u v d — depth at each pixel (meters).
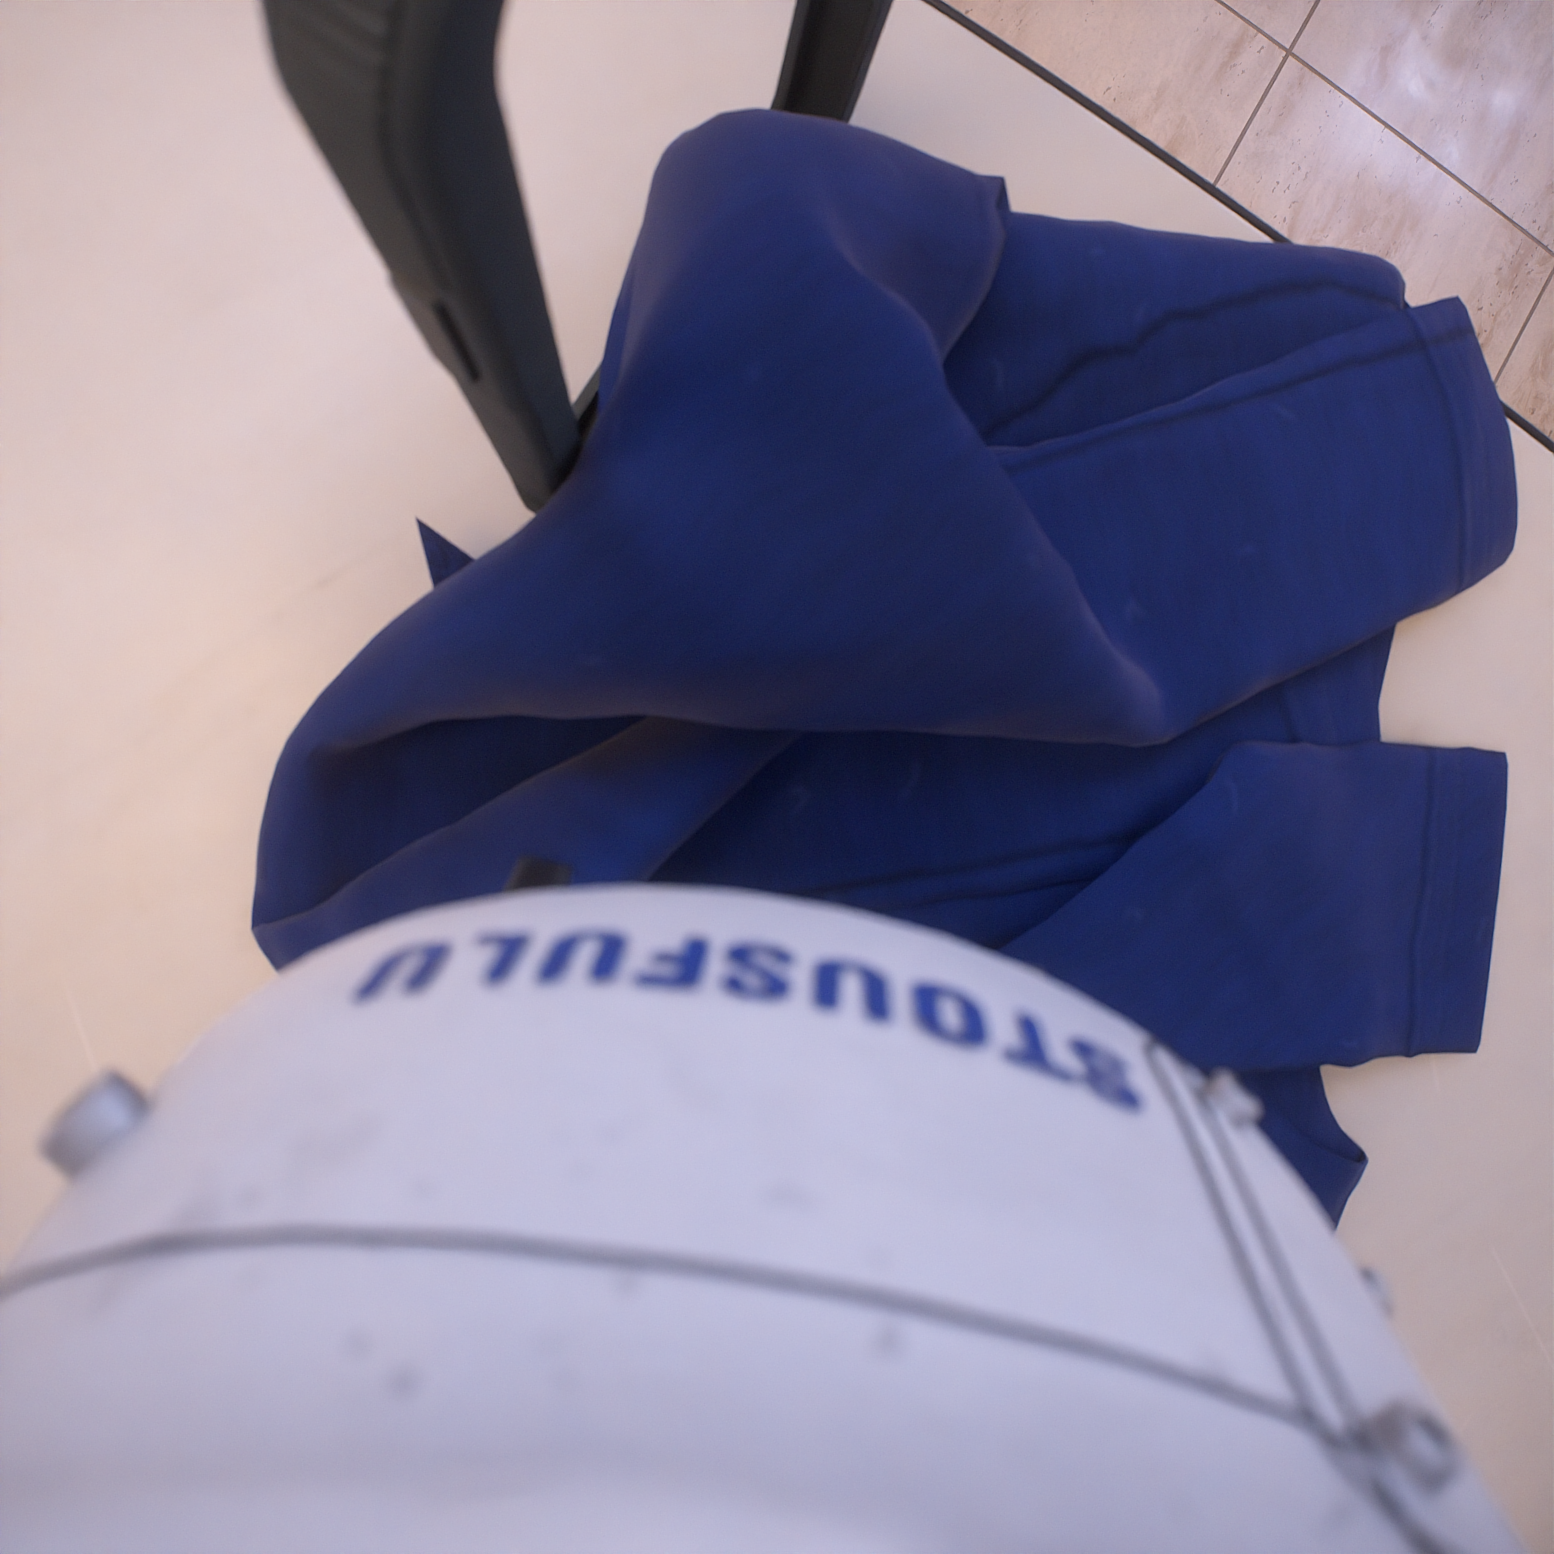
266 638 0.188
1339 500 0.182
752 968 0.054
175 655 0.187
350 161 0.057
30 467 0.182
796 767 0.187
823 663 0.148
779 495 0.136
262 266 0.183
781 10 0.187
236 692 0.188
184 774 0.189
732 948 0.056
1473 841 0.210
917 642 0.149
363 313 0.185
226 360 0.183
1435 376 0.186
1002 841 0.188
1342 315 0.186
